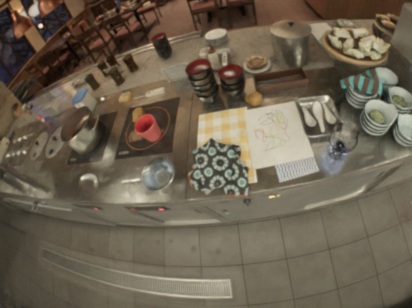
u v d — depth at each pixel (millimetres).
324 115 828
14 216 1186
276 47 972
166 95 1018
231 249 1168
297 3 3530
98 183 712
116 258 1100
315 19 3010
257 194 683
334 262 1035
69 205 742
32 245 1010
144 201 660
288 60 990
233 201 727
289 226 1235
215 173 682
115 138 870
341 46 901
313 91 922
